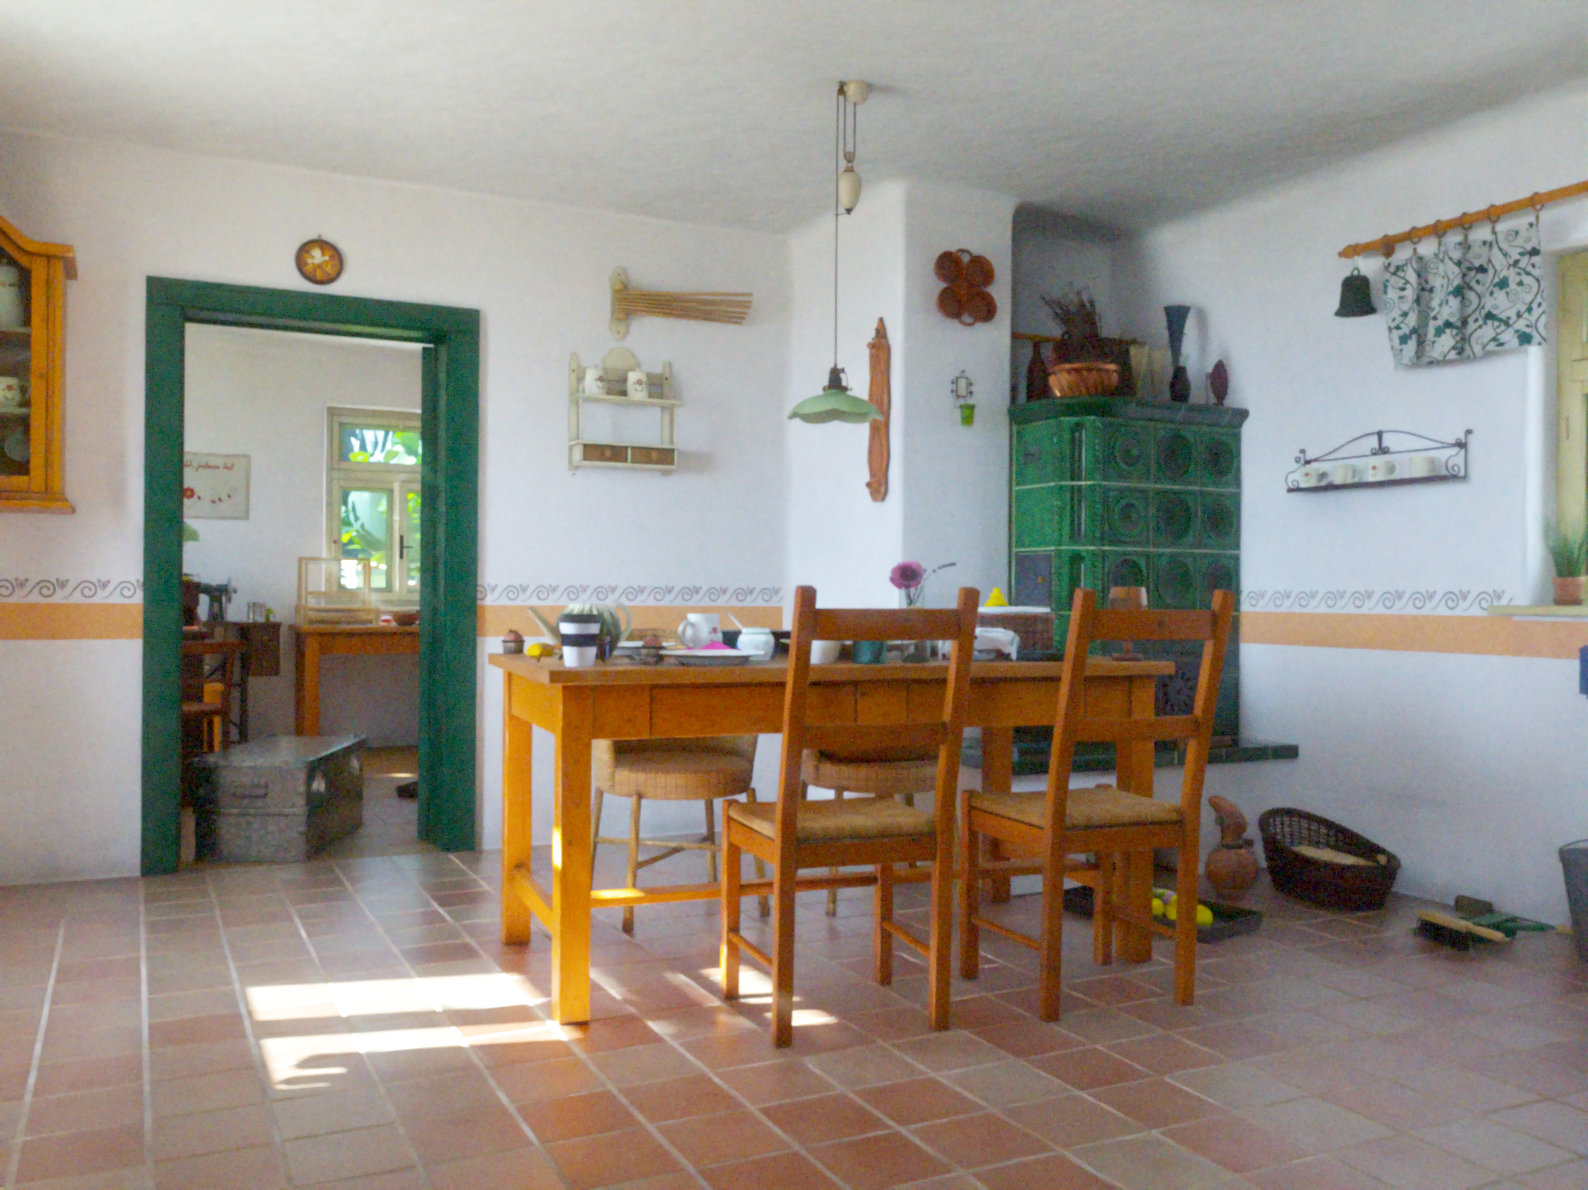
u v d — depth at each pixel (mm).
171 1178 2109
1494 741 3964
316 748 4944
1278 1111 2424
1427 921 3653
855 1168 2168
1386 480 4205
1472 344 3960
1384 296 4171
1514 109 3879
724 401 5261
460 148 4339
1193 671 4741
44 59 3639
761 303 5331
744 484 5300
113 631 4311
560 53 3569
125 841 4329
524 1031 2835
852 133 4167
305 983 3165
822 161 4438
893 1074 2595
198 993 3079
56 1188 2071
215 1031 2815
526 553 4911
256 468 7717
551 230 4950
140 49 3566
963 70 3661
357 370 7964
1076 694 2853
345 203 4626
